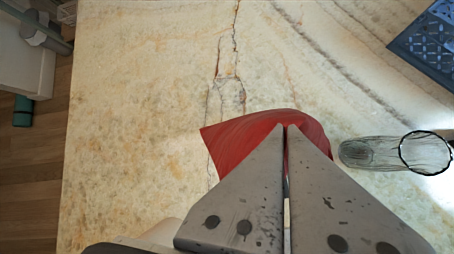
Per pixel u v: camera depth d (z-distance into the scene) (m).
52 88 1.629
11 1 1.437
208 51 0.579
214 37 0.583
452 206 0.397
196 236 0.051
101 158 0.586
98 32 0.682
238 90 0.537
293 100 0.501
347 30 0.506
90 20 0.701
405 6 0.488
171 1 0.642
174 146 0.545
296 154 0.082
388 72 0.468
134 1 0.675
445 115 0.428
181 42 0.604
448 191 0.403
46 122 1.582
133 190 0.546
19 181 1.527
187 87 0.571
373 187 0.431
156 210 0.522
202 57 0.579
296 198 0.059
